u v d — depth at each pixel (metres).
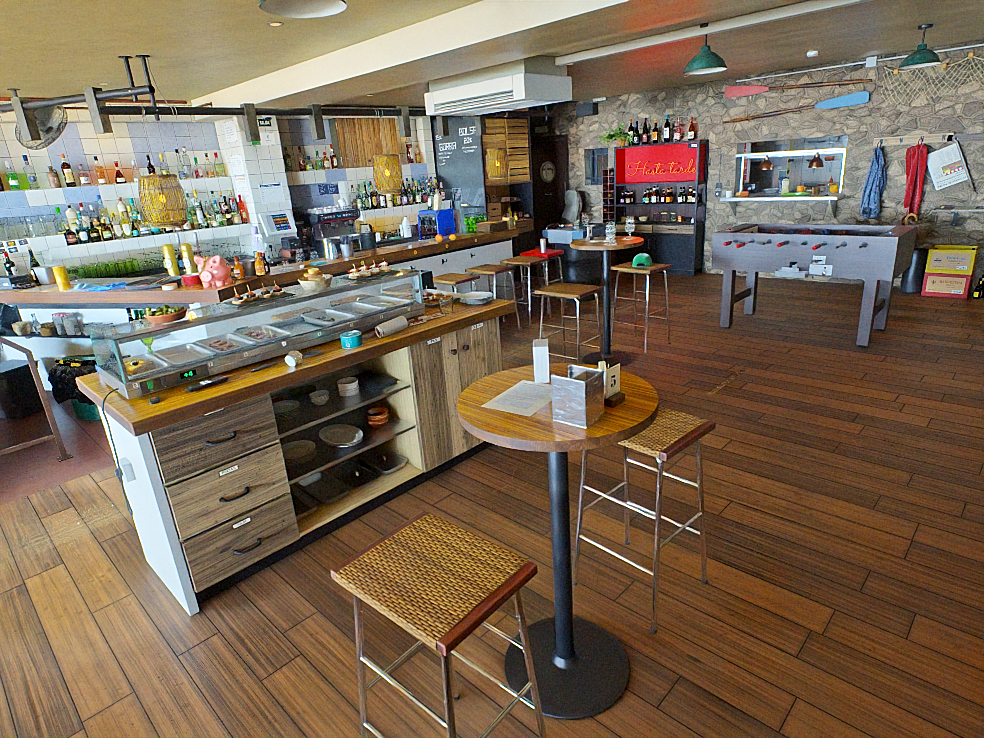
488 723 1.901
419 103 7.747
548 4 3.016
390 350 2.831
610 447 3.633
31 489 3.652
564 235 7.102
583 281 7.247
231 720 1.980
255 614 2.456
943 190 6.353
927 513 2.780
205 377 2.485
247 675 2.155
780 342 5.304
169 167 6.387
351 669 2.147
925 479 3.052
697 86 7.828
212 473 2.409
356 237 7.371
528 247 8.835
